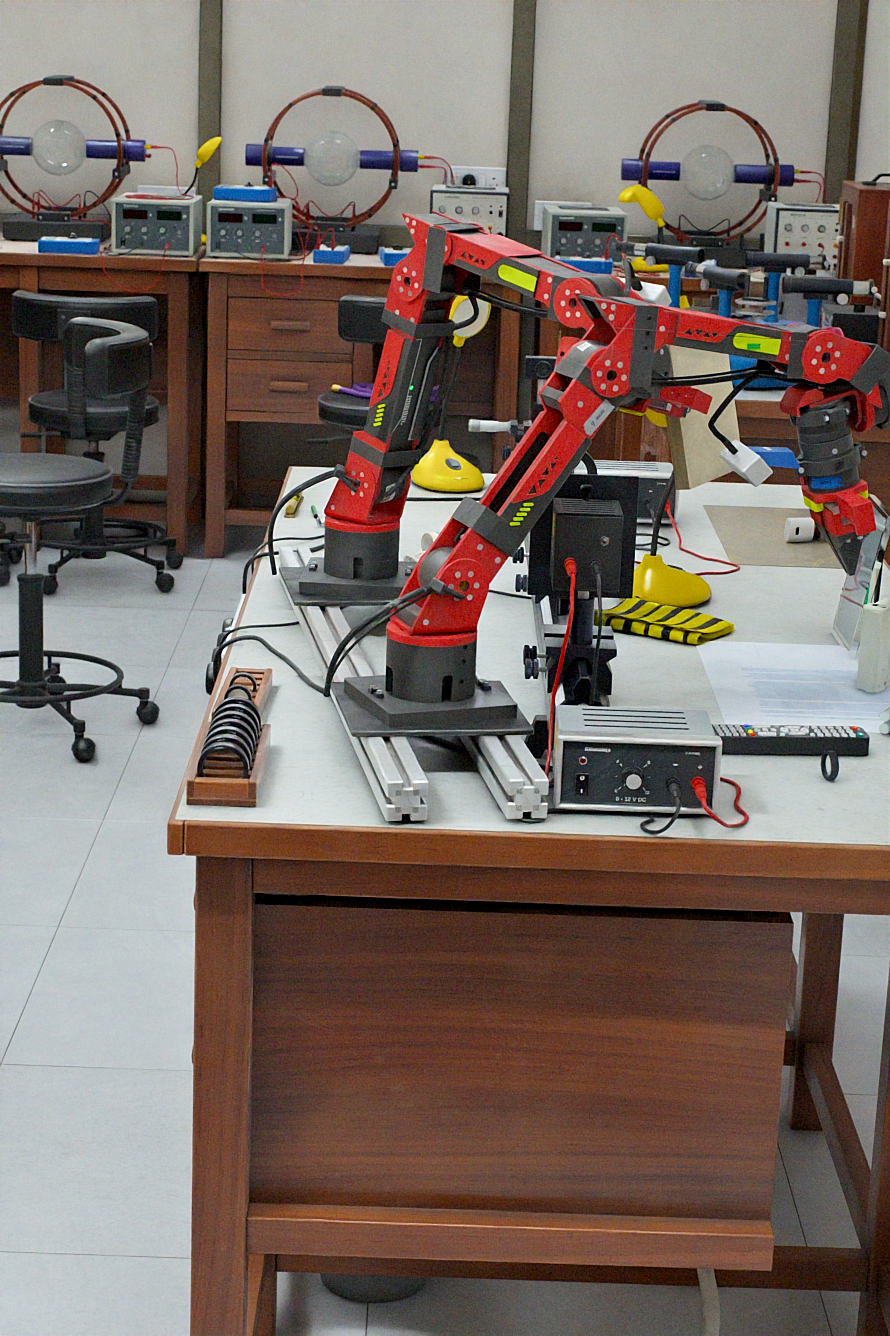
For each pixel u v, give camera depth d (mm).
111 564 7327
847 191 5685
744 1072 2517
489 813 2439
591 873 2423
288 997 2497
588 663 2688
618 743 2429
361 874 2424
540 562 2721
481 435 7968
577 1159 2542
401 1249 2531
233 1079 2477
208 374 7315
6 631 6534
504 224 7251
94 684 6076
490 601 3290
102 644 6443
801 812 2479
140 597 6949
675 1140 2537
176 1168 3615
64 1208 3484
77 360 5645
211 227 7225
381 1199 2554
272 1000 2498
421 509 3857
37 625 5609
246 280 7250
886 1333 3139
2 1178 3564
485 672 2945
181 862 4872
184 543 7447
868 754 2681
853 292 5186
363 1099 2526
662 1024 2504
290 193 7772
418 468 4036
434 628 2562
